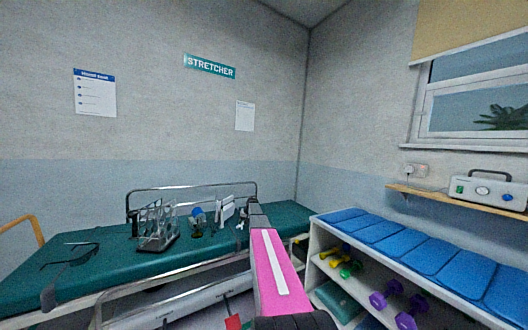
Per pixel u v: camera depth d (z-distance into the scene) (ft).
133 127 4.316
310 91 6.689
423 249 2.916
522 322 1.725
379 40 4.486
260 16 5.602
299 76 6.735
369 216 4.197
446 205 3.399
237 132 5.742
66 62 3.600
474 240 3.087
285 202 6.326
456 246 3.096
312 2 5.395
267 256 1.587
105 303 3.394
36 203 3.655
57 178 3.763
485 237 2.979
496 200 2.595
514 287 2.188
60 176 3.782
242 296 4.547
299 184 7.258
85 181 3.999
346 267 3.948
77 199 3.972
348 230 3.420
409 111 3.924
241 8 5.261
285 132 6.759
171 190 4.957
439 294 2.129
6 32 3.176
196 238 3.673
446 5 3.299
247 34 5.465
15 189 3.483
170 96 4.630
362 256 4.394
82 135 3.870
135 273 2.791
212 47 4.995
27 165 3.521
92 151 3.991
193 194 5.287
